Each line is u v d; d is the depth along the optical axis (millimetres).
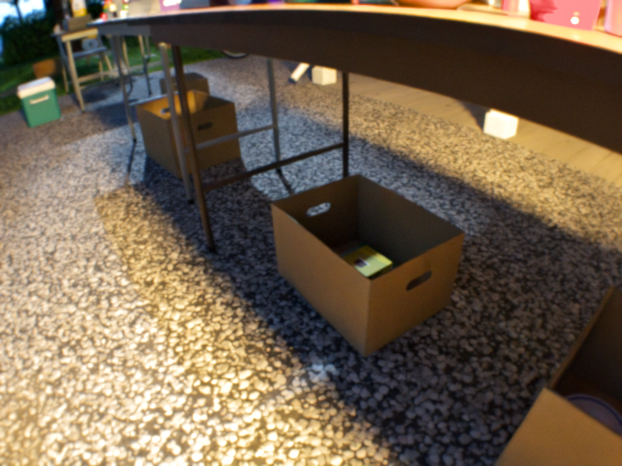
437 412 789
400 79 376
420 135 2135
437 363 897
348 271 844
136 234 1402
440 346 939
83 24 2664
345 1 538
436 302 1000
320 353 941
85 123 2729
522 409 771
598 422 457
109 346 962
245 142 2109
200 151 1786
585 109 245
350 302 885
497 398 802
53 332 997
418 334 976
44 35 10063
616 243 1252
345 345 959
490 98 307
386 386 854
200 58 4904
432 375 870
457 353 917
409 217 1070
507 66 282
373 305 834
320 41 446
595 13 309
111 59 5998
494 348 920
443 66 330
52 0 6500
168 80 1285
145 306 1088
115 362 918
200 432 768
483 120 2376
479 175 1711
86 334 995
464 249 1261
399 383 859
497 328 974
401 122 2324
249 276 1188
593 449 473
